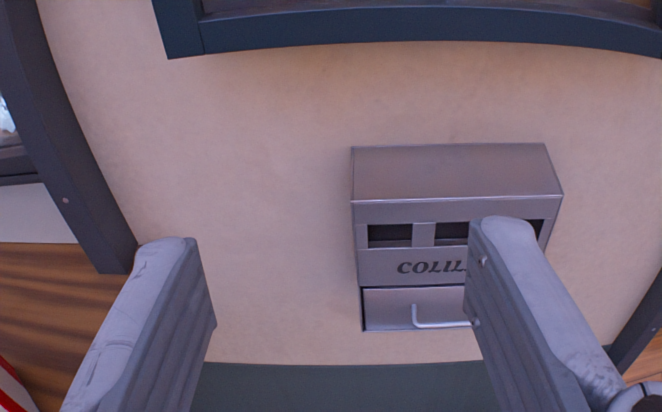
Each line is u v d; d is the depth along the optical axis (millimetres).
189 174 586
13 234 725
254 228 652
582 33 351
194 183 596
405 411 1110
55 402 509
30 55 415
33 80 427
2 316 604
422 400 1056
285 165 570
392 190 492
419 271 565
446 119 513
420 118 514
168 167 578
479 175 497
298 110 513
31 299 626
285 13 361
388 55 461
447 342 861
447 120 514
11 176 805
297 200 611
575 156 537
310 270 714
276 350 905
